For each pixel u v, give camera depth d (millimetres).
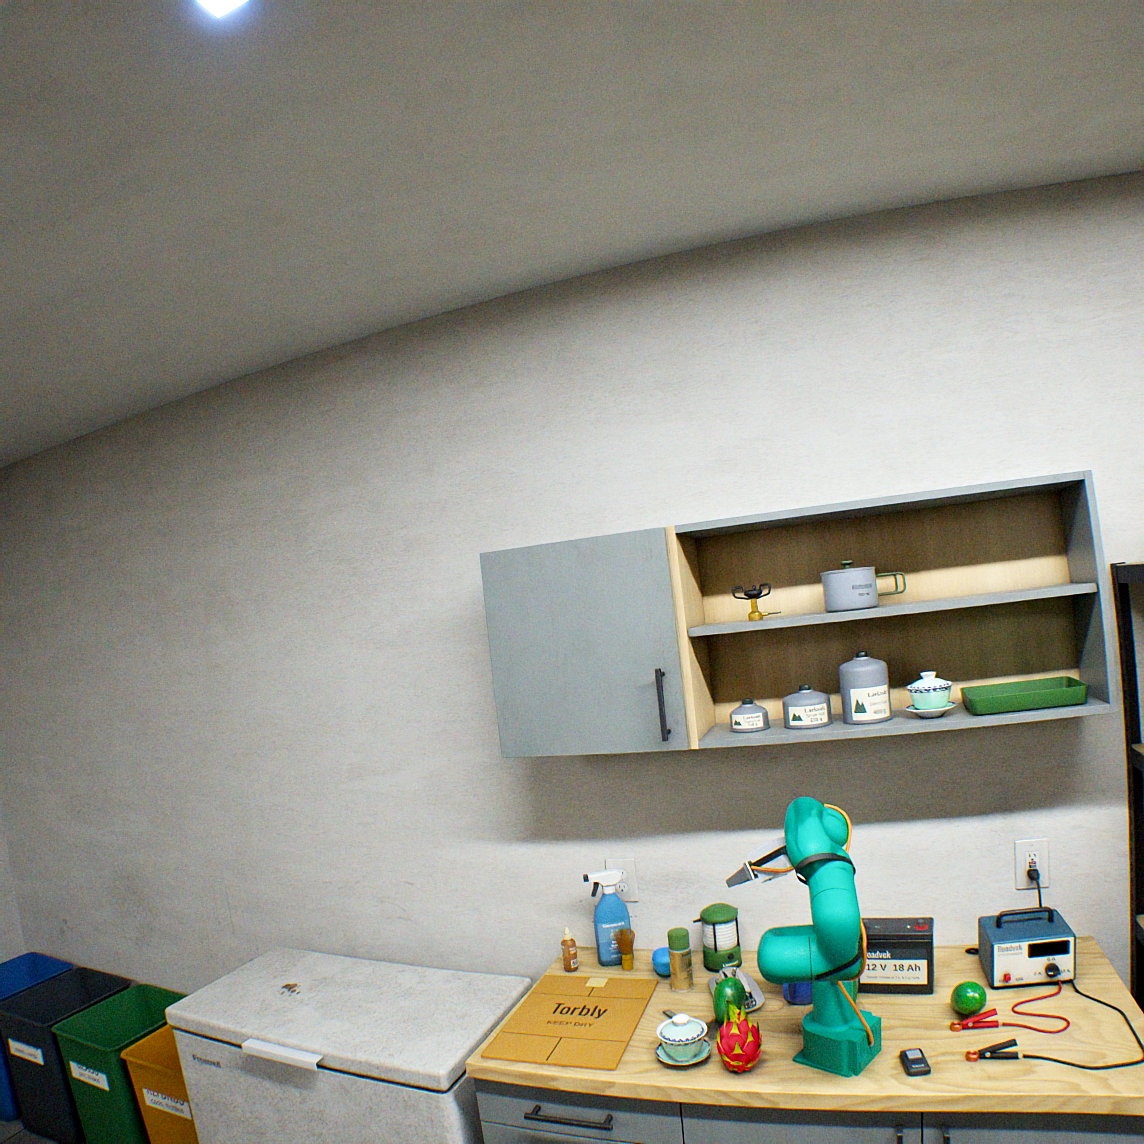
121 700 2745
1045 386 1658
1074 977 1409
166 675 2647
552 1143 1451
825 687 1830
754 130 1423
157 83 1056
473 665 2191
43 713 2948
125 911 2766
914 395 1773
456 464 2216
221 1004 1897
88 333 1944
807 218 1827
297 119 1230
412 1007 1865
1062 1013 1316
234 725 2522
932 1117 1184
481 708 2182
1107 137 1420
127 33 936
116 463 2765
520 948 2135
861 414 1820
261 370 2493
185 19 936
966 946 1692
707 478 1958
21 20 870
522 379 2144
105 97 1057
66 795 2894
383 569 2302
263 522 2476
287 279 1866
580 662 1788
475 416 2196
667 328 1996
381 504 2307
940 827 1740
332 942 2378
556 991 1788
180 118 1156
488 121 1327
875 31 1115
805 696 1697
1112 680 1393
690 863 1963
